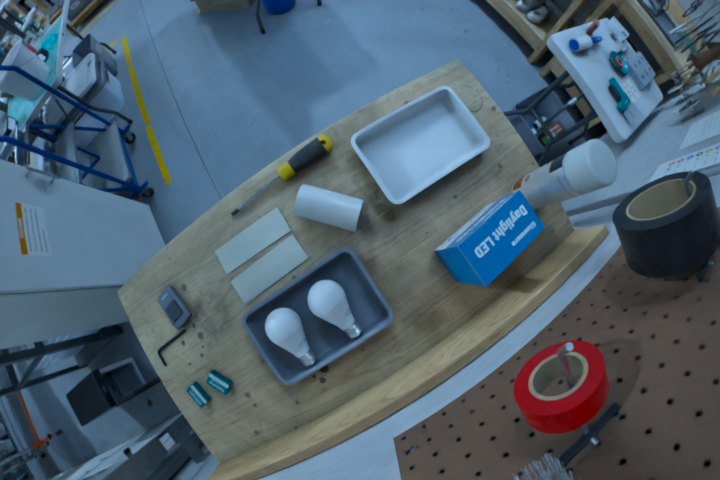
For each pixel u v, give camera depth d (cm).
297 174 47.0
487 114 47.4
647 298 17.3
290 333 40.1
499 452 16.7
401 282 46.0
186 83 142.2
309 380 45.3
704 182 11.3
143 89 142.8
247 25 144.0
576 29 65.8
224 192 138.3
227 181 138.6
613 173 26.1
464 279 40.9
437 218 46.5
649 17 50.4
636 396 11.4
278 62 142.0
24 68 50.3
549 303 35.6
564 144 138.8
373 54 141.8
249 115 140.4
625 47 64.2
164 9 147.1
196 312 46.0
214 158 139.3
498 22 143.4
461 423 23.0
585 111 125.1
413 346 45.5
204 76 142.3
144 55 144.5
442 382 36.4
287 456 36.0
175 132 140.5
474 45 142.2
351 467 29.2
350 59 141.7
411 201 46.7
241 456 43.2
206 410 45.0
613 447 9.9
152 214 133.7
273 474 35.7
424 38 142.4
